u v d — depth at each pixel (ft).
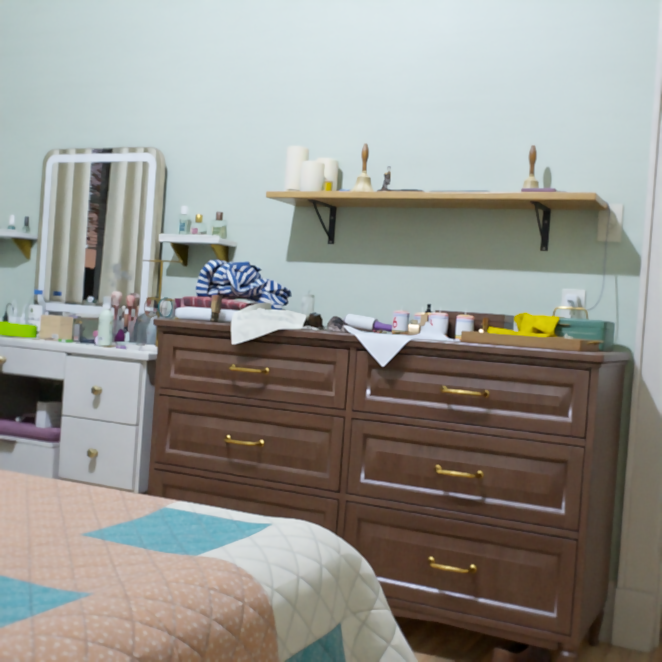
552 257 9.051
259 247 10.521
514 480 7.576
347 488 8.262
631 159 8.737
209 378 8.930
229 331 8.753
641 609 8.539
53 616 2.850
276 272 10.418
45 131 11.967
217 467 8.844
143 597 3.102
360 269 9.960
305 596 3.761
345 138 10.064
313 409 8.406
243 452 8.732
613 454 8.359
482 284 9.359
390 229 9.813
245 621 3.340
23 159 12.128
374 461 8.132
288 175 9.835
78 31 11.750
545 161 9.096
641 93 8.707
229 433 8.795
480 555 7.693
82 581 3.290
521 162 9.202
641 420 8.606
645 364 8.598
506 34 9.291
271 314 8.794
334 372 8.337
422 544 7.921
